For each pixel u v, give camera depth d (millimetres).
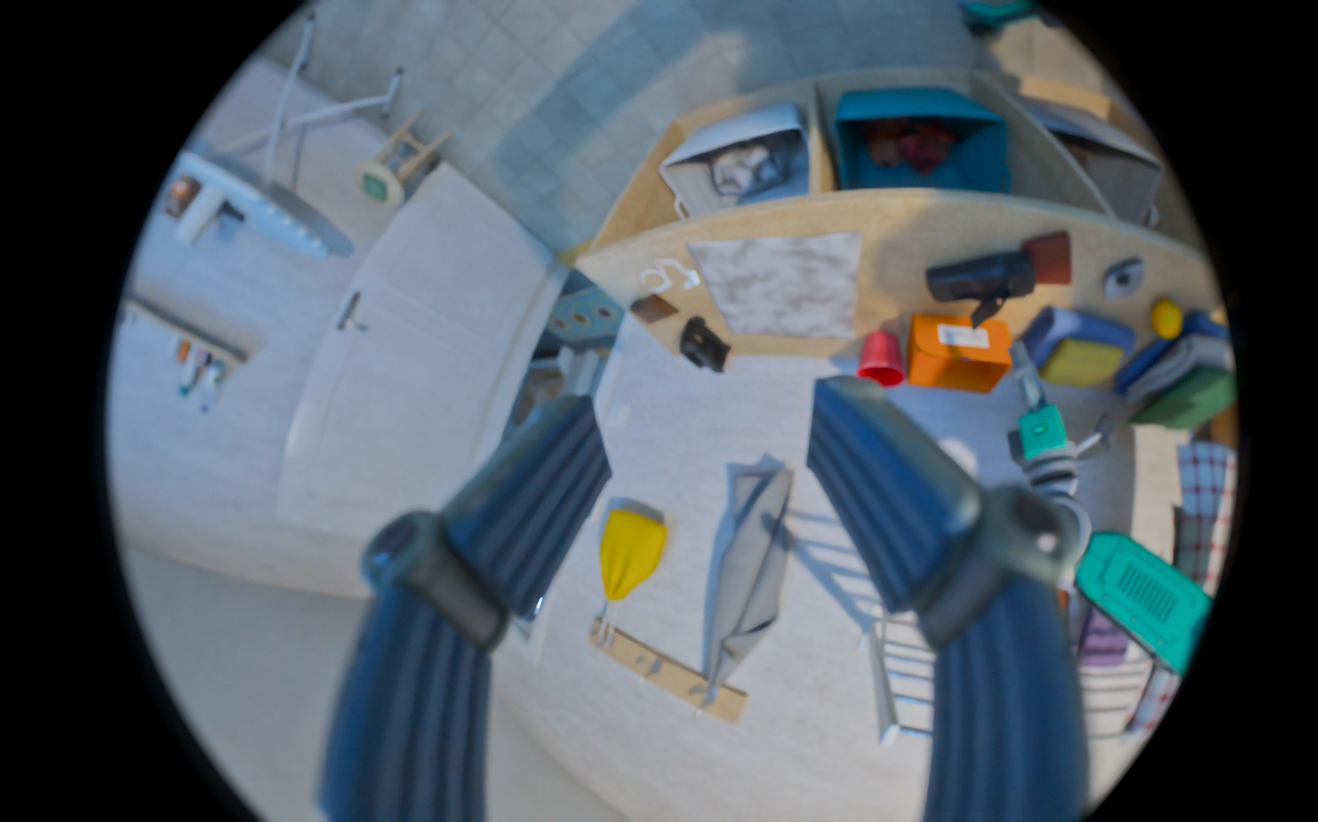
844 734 436
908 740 356
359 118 617
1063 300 241
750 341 791
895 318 510
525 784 569
